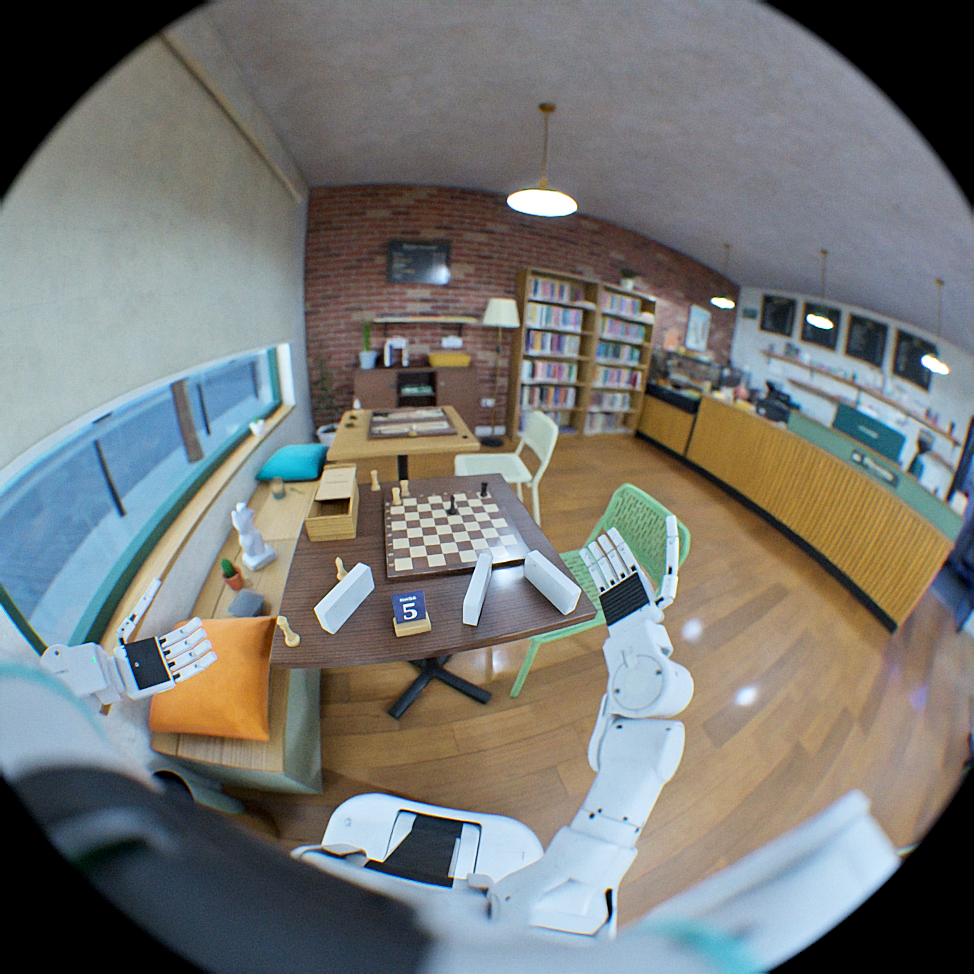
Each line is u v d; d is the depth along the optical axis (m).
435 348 3.168
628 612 0.395
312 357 2.827
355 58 0.439
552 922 0.091
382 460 3.022
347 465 1.035
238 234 0.980
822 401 2.793
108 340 0.390
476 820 0.475
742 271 2.961
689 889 0.295
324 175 1.725
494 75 0.692
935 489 1.069
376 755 0.854
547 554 0.823
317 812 0.601
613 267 3.149
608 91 0.692
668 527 0.410
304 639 0.529
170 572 0.746
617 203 2.260
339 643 0.537
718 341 4.082
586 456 3.425
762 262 2.332
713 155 0.942
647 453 3.690
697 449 3.206
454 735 0.967
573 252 2.963
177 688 0.469
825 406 2.758
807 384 2.994
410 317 2.936
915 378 1.214
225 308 1.060
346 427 1.611
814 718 0.733
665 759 0.223
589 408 3.734
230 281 1.046
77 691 0.100
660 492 2.787
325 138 1.150
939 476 1.033
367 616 0.606
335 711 0.982
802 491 1.960
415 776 0.803
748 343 3.878
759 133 0.510
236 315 1.188
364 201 2.168
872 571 1.217
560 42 0.385
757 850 0.317
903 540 0.950
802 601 1.456
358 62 0.475
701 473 3.194
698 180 1.332
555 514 2.367
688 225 2.253
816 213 0.868
